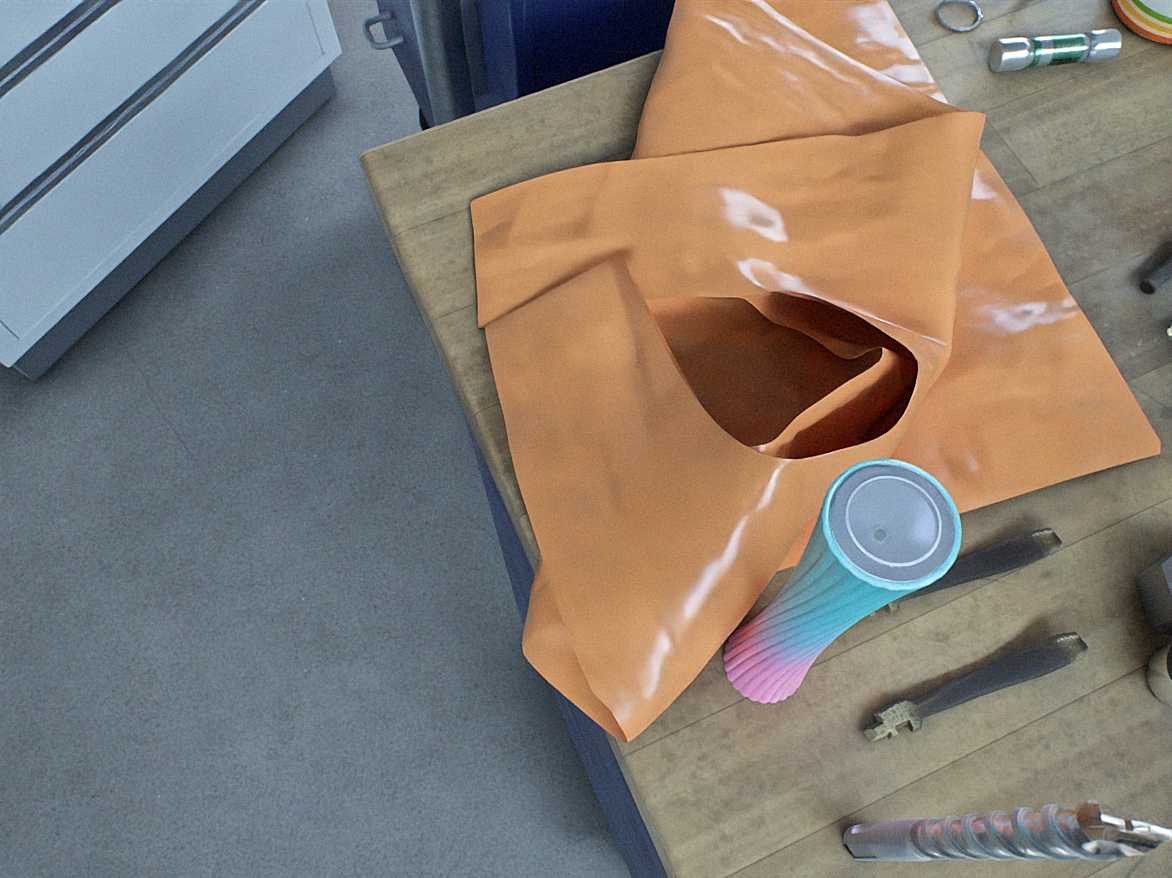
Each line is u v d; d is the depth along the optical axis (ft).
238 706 3.936
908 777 0.969
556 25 2.458
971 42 1.384
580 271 1.173
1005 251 1.211
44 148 3.782
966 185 1.157
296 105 5.047
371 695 3.952
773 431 1.113
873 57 1.349
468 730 3.893
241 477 4.357
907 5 1.415
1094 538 1.074
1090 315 1.194
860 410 0.980
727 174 1.193
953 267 1.147
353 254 4.861
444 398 4.520
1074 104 1.335
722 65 1.267
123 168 4.167
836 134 1.241
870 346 1.061
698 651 0.904
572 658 0.980
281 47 4.590
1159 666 0.977
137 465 4.383
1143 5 1.347
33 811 3.773
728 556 0.882
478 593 4.129
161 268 4.829
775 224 1.178
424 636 4.053
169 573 4.171
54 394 4.536
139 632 4.065
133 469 4.375
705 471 0.901
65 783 3.816
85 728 3.903
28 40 3.488
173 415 4.488
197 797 3.792
